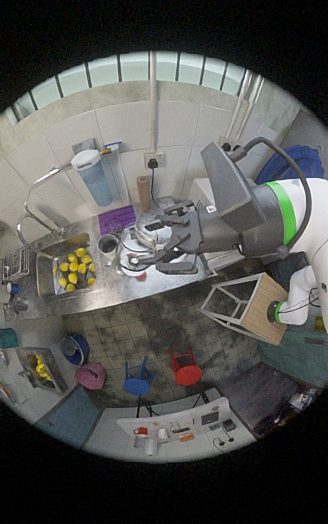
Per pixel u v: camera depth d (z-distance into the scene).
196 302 1.449
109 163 0.463
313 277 0.305
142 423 0.407
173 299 1.458
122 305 1.425
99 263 0.671
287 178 0.458
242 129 0.332
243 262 1.606
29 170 0.290
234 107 0.226
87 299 0.613
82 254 0.822
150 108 0.244
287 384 0.807
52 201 0.516
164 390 1.066
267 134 0.337
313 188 0.061
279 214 0.093
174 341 1.304
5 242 0.543
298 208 0.077
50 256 0.799
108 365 1.171
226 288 1.499
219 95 0.178
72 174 0.434
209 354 1.239
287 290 0.954
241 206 0.063
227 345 1.267
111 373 1.133
